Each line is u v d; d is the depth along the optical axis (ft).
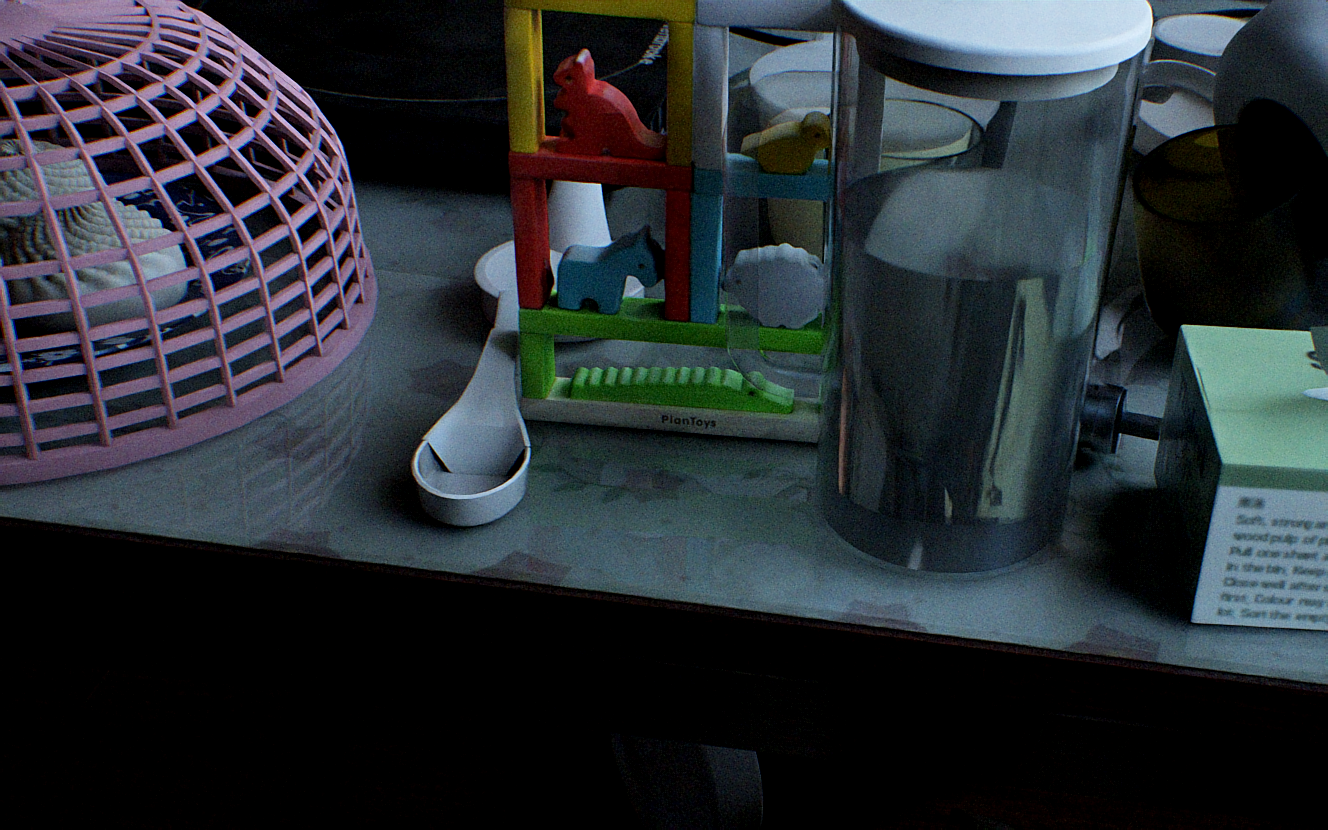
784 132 2.310
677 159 2.321
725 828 4.981
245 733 5.677
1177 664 2.202
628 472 2.476
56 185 2.704
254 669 2.608
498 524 2.355
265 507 2.354
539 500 2.406
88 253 2.521
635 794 5.381
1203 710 2.218
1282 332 2.394
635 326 2.447
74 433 2.344
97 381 2.329
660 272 2.413
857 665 2.247
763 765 5.091
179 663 2.619
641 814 5.384
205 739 5.644
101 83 3.031
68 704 5.741
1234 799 2.513
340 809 5.427
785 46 3.810
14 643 2.637
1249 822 5.627
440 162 3.099
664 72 3.262
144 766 5.530
